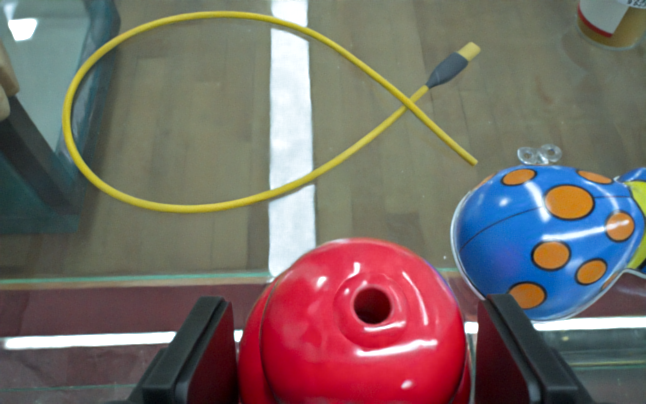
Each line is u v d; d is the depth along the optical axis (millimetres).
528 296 191
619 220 187
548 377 90
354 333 99
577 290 188
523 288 190
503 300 119
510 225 189
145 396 91
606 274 190
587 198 188
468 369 127
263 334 112
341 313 101
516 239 187
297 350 102
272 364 107
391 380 98
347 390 98
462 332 111
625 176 220
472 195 211
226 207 224
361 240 117
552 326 790
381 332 99
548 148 224
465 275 210
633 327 787
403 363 99
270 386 110
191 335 108
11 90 249
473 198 208
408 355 100
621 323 803
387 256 111
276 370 106
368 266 108
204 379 104
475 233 199
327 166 236
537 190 191
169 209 223
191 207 223
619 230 187
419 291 106
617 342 778
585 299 194
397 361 99
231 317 127
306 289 107
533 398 89
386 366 98
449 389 105
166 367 96
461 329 111
